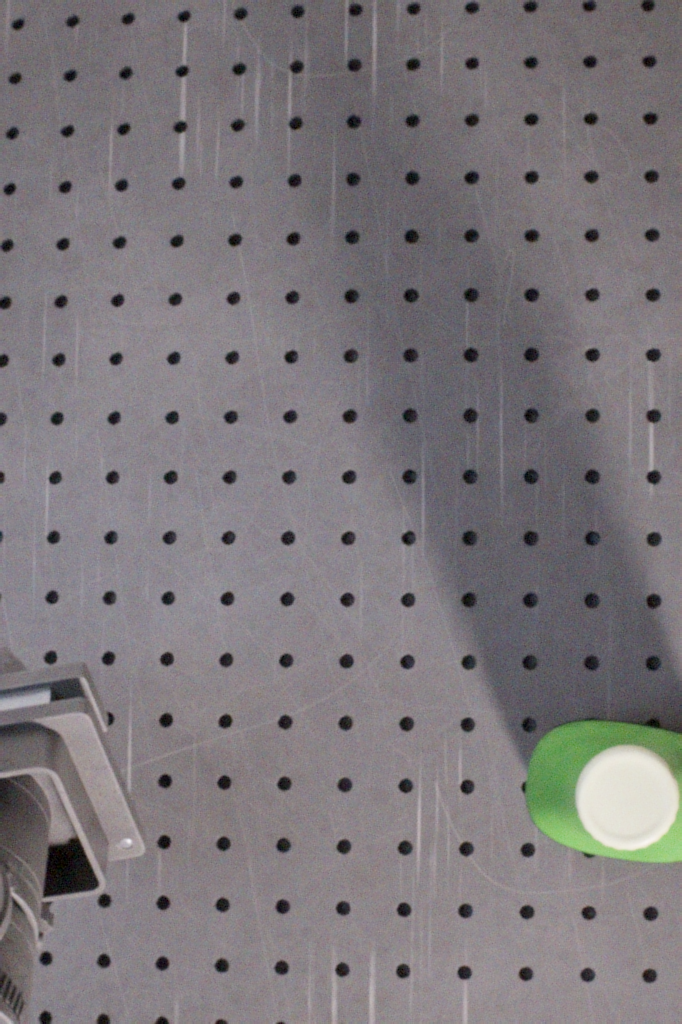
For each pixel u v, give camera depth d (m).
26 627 0.882
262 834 0.861
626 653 0.849
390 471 0.868
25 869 0.651
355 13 0.901
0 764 0.656
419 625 0.861
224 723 0.880
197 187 0.890
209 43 0.896
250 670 0.868
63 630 0.880
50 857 0.705
